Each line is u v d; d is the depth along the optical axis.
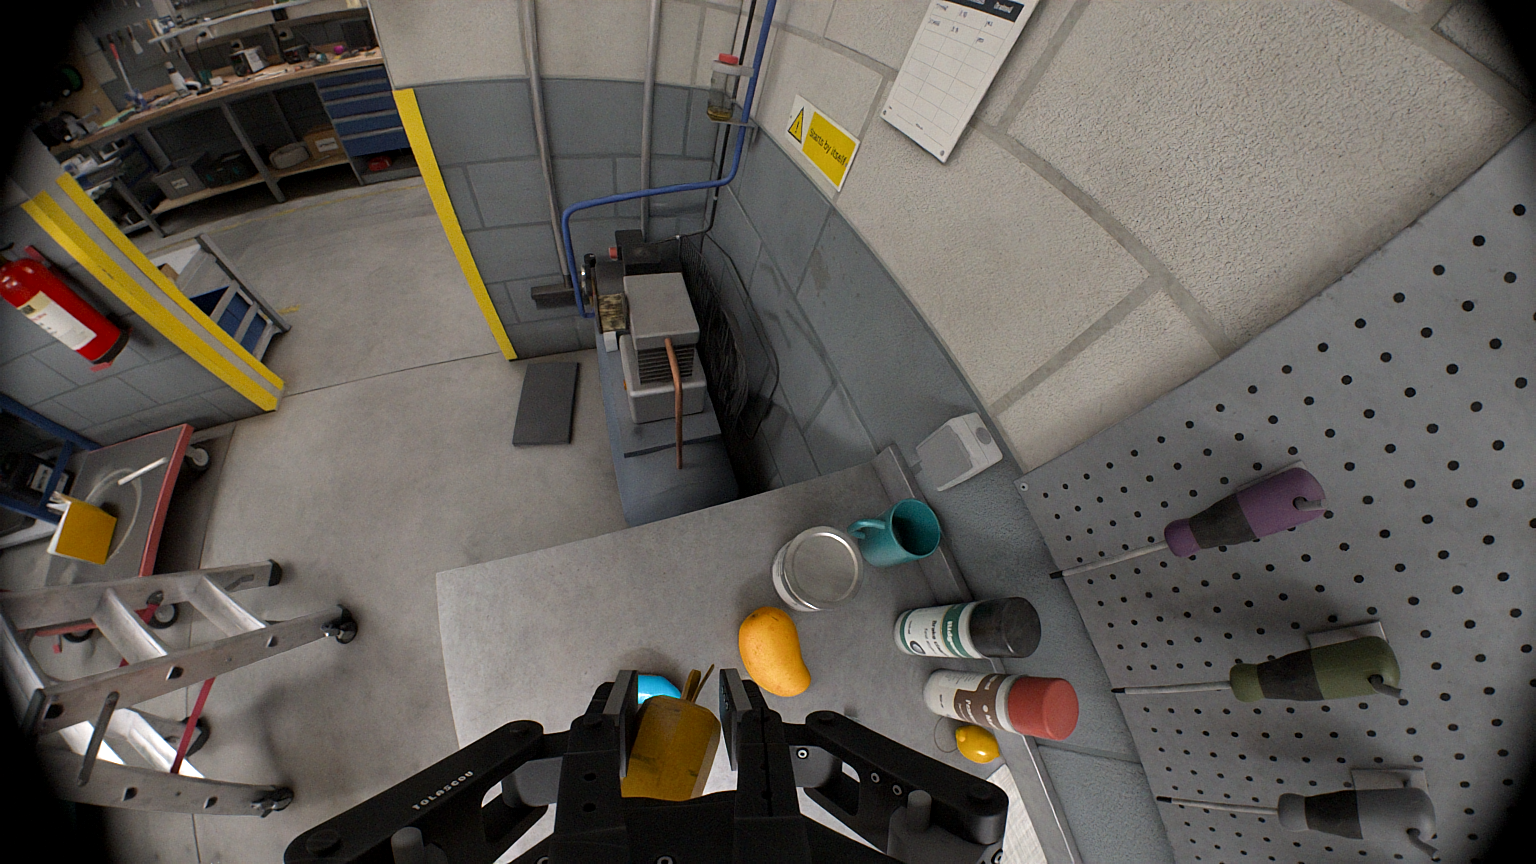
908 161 0.397
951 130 0.314
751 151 0.778
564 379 1.417
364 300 1.287
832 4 0.408
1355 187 0.079
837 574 0.400
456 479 1.102
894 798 0.060
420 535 0.966
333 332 1.154
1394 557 0.079
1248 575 0.160
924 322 0.450
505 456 1.209
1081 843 0.280
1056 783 0.325
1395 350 0.076
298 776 0.450
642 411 0.820
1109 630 0.263
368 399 1.097
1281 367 0.135
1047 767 0.340
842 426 0.680
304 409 0.963
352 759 0.555
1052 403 0.315
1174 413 0.203
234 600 0.454
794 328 0.775
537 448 1.267
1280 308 0.136
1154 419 0.218
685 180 1.059
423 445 1.110
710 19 0.654
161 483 0.466
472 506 1.081
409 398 1.169
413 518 0.981
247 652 0.399
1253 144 0.120
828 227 0.584
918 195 0.400
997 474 0.391
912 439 0.516
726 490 0.933
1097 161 0.217
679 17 0.627
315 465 0.901
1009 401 0.361
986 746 0.351
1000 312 0.347
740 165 0.853
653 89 0.769
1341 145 0.077
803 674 0.355
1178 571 0.207
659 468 0.859
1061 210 0.259
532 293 1.125
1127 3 0.142
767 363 0.950
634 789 0.080
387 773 0.582
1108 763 0.265
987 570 0.422
